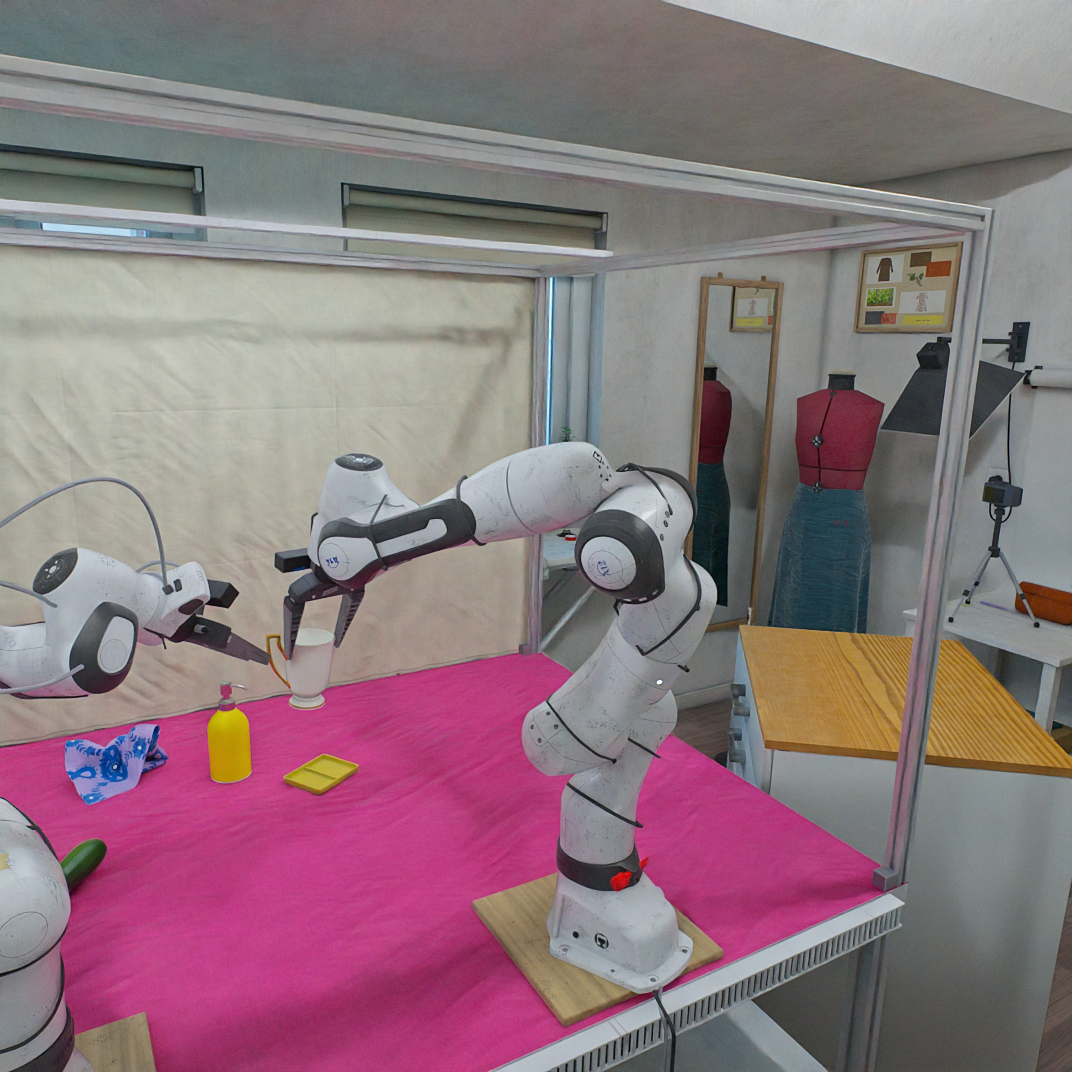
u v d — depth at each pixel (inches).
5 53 82.26
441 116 102.20
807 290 144.92
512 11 69.21
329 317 79.31
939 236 50.18
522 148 32.66
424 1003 45.70
